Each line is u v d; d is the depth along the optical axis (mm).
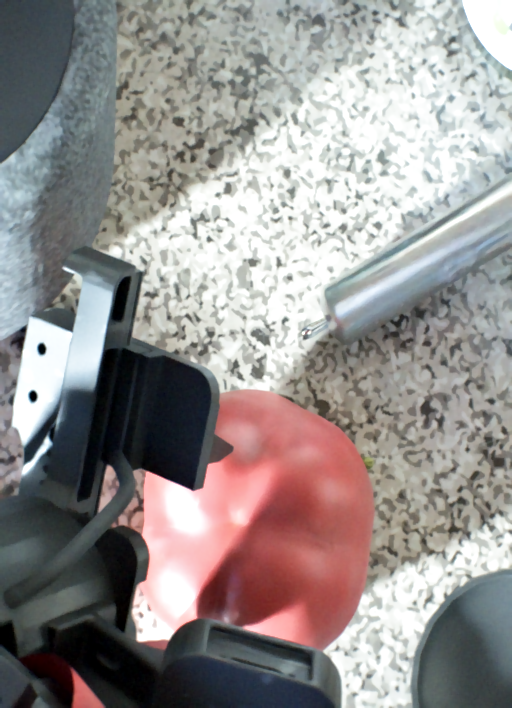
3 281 701
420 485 770
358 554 712
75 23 675
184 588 688
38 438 596
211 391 586
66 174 672
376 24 816
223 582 687
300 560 685
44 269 718
